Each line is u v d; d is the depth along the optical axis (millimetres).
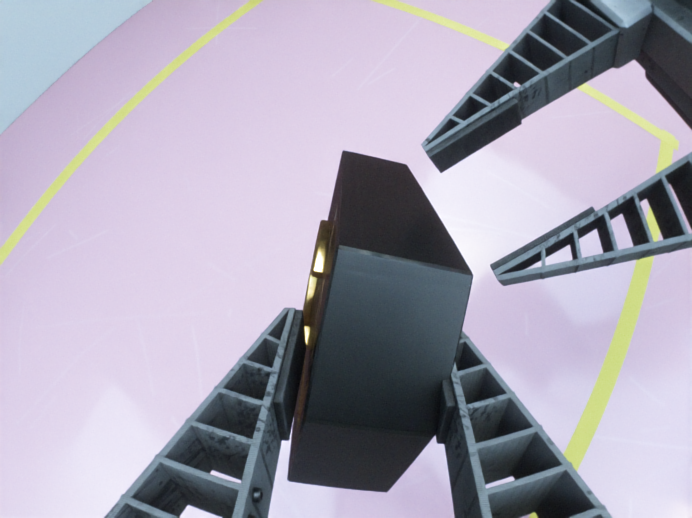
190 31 515
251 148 418
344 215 92
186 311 349
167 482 60
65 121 459
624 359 317
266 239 375
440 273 78
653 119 432
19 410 310
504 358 325
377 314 77
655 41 88
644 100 446
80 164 424
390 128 422
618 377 311
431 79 452
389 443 82
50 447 297
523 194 387
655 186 83
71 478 287
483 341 331
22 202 409
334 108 436
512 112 105
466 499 59
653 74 105
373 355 77
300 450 85
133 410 314
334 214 112
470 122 107
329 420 77
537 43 101
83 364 330
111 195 403
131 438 304
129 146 430
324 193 392
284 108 439
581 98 442
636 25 84
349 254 76
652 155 408
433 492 285
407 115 429
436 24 499
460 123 108
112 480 288
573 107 436
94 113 459
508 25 501
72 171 421
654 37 88
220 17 525
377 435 80
